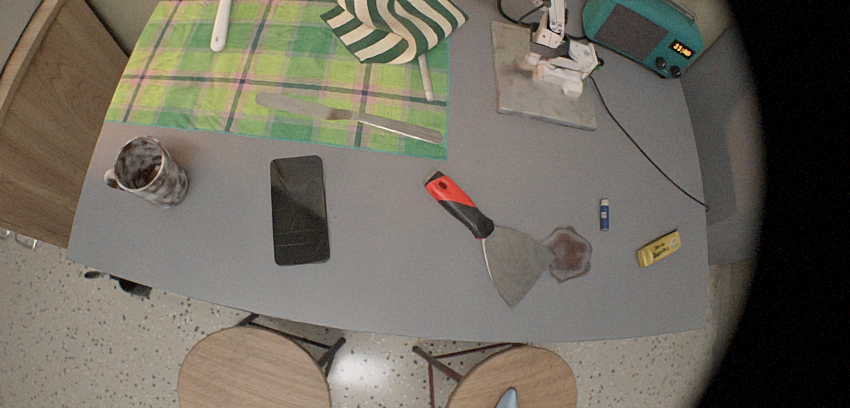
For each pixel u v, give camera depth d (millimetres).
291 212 517
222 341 721
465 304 473
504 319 462
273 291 492
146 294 1182
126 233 525
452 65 595
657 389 941
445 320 468
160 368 1110
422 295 481
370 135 558
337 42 617
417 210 519
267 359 707
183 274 503
